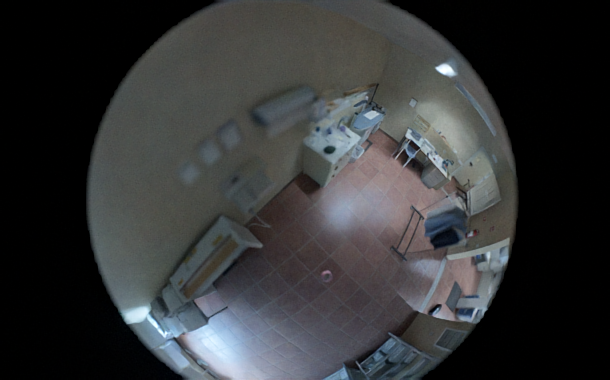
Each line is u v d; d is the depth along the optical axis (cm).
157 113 33.3
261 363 116.2
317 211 244.7
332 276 202.6
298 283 198.2
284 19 31.0
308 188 261.0
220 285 187.4
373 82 201.7
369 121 218.1
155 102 27.4
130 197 38.8
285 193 256.6
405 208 248.3
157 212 68.8
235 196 152.6
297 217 240.2
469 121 87.5
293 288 194.5
